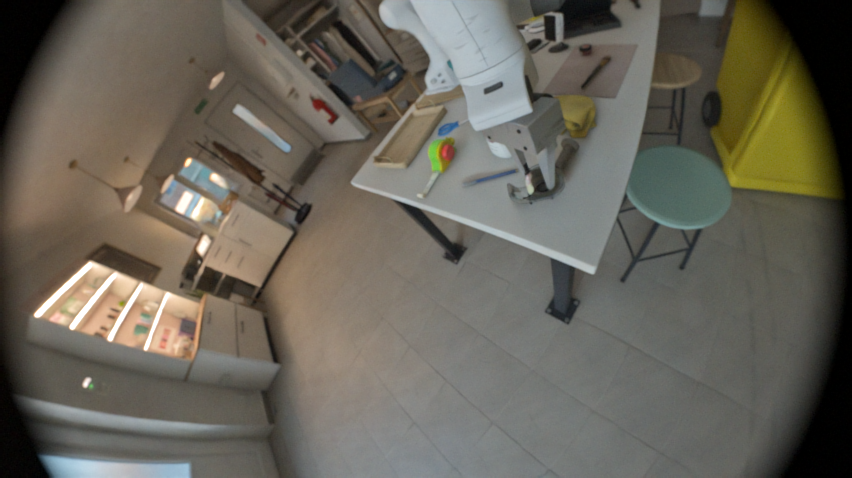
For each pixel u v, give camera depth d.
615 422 0.577
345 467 1.057
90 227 1.433
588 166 0.344
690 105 0.792
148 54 1.012
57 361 0.543
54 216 0.834
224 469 1.035
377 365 1.294
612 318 0.749
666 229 0.731
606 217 0.294
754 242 0.465
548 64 0.531
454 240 1.400
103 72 0.699
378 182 0.726
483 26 0.153
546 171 0.288
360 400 1.238
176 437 0.974
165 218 2.879
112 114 1.045
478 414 0.874
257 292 2.853
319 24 3.211
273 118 3.583
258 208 2.666
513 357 0.915
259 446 1.390
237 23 1.628
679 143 0.709
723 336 0.459
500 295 1.083
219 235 2.243
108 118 1.023
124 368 0.919
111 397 0.722
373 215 2.044
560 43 0.525
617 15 0.455
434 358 1.122
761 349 0.349
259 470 1.209
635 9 0.419
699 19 0.820
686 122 0.789
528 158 0.429
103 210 1.658
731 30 0.350
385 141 0.857
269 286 2.814
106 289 1.143
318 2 2.814
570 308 0.863
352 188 2.579
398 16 0.527
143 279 1.690
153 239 2.321
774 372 0.291
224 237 2.292
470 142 0.557
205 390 1.359
